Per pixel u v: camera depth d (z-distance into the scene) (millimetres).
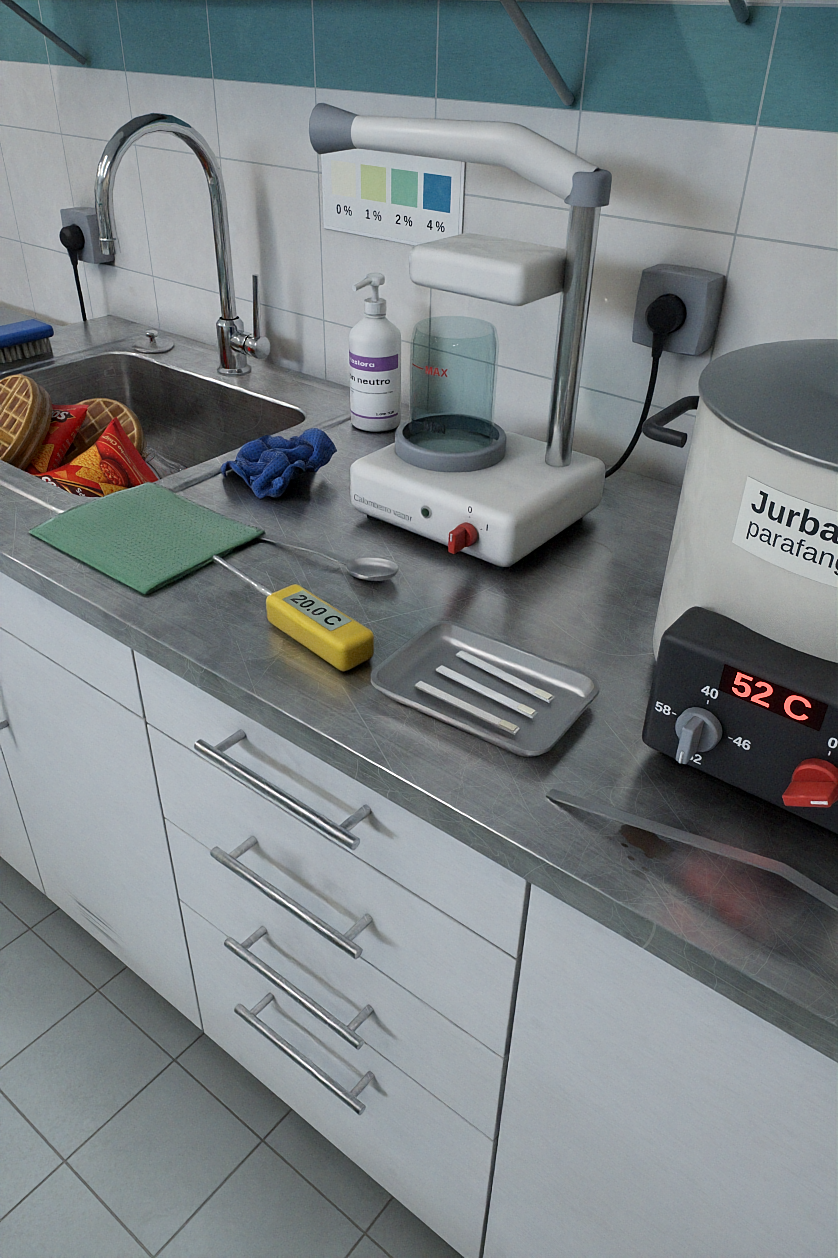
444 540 969
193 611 881
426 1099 990
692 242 1003
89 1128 1377
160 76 1380
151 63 1380
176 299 1577
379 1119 1089
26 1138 1363
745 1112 676
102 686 1050
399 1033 963
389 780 707
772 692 616
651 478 1158
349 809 836
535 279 876
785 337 986
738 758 657
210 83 1326
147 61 1384
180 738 984
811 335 969
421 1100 998
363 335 1193
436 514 959
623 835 652
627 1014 713
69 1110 1399
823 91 869
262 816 945
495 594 919
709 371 702
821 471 575
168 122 1200
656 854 638
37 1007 1541
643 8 934
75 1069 1453
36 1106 1403
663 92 957
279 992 1111
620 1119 780
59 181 1636
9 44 1562
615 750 728
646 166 999
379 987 947
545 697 770
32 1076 1442
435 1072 951
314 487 1114
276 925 1036
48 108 1570
